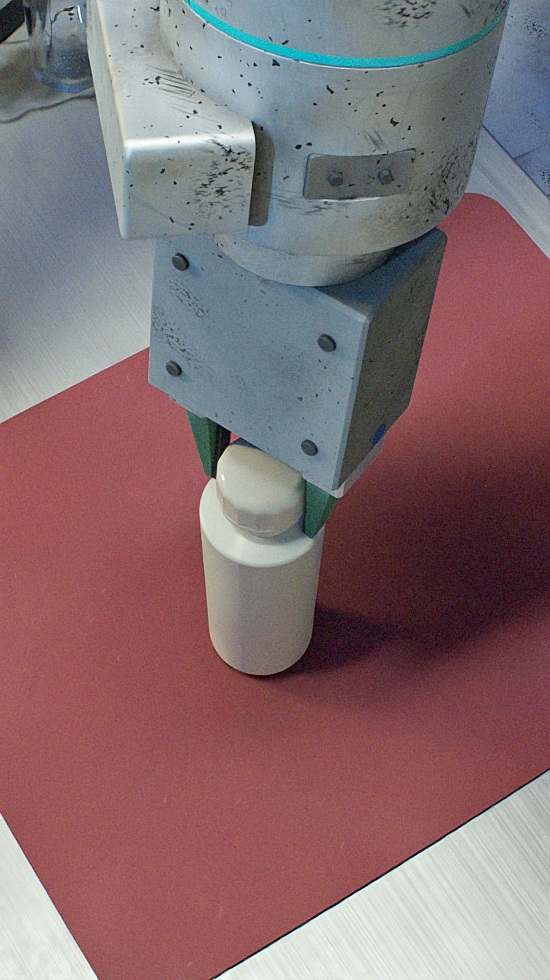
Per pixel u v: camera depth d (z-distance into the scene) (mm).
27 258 848
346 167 439
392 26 401
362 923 680
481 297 834
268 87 420
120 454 786
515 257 847
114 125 441
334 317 501
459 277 840
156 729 718
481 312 829
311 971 670
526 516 772
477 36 421
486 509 774
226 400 563
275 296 511
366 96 419
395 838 695
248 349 537
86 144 887
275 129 430
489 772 710
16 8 916
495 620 745
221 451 629
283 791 705
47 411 798
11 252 850
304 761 712
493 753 714
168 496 775
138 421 795
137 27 453
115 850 691
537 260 846
